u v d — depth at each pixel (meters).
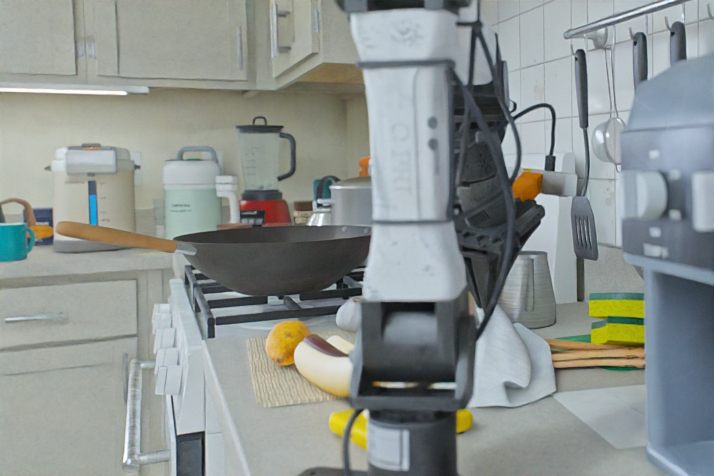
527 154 1.519
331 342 0.903
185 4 2.577
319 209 2.172
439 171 0.558
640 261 0.562
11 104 2.680
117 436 2.265
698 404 0.627
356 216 1.731
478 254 0.840
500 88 0.763
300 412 0.805
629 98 1.274
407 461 0.542
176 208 2.399
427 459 0.545
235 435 0.746
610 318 0.921
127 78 2.529
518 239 0.885
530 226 0.874
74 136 2.750
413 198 0.551
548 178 0.910
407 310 0.571
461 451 0.688
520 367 0.875
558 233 1.381
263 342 1.103
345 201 1.745
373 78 0.548
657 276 0.615
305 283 1.303
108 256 2.263
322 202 1.778
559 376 0.918
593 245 1.266
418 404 0.552
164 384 1.212
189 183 2.393
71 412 2.228
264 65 2.685
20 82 2.422
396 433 0.542
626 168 0.575
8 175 2.682
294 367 0.964
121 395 2.266
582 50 1.273
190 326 1.298
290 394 0.852
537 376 0.890
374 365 0.566
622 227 0.584
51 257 2.270
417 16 0.537
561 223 1.383
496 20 1.745
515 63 1.662
